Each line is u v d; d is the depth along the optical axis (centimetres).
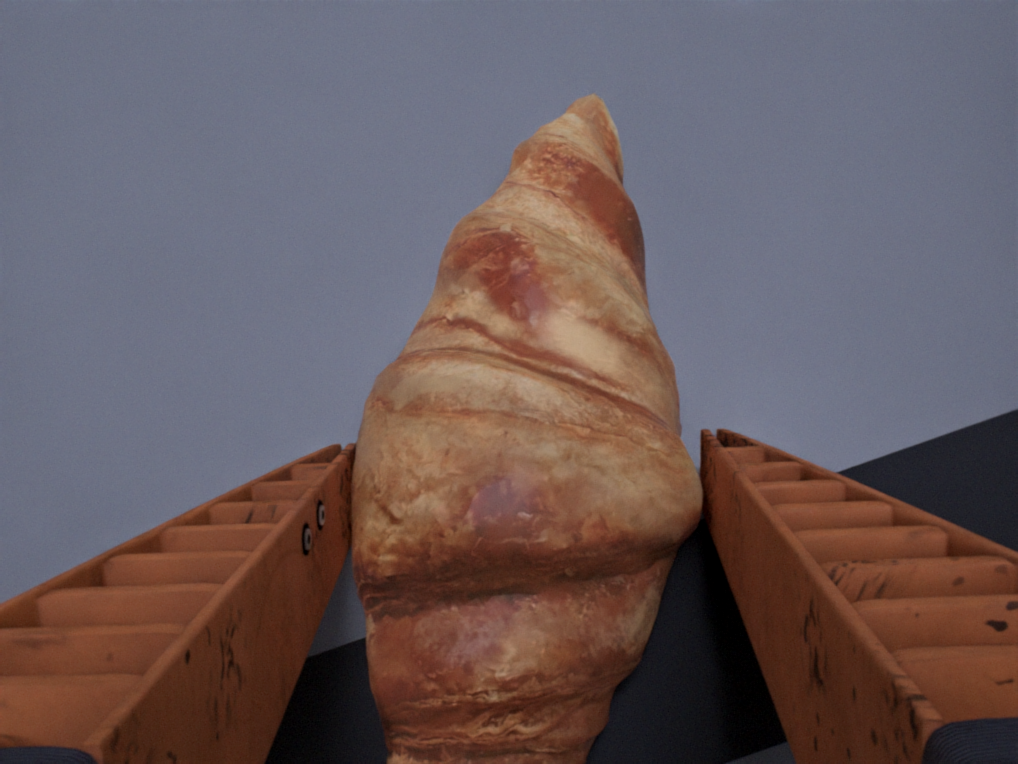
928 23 20.0
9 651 9.1
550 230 16.2
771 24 20.3
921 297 18.4
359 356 19.1
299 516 12.7
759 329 18.5
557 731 14.6
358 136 20.5
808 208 19.1
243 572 10.4
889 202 19.0
